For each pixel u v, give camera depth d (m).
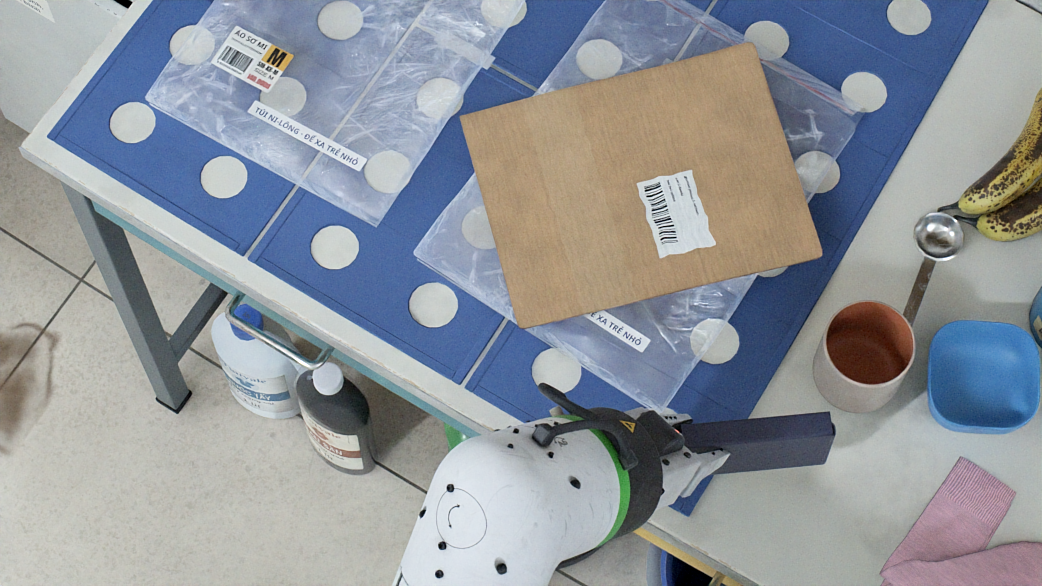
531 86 1.985
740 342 1.856
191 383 2.634
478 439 1.463
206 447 2.593
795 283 1.883
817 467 1.801
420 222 1.915
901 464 1.801
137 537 2.535
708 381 1.839
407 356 1.855
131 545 2.530
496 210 1.878
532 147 1.909
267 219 1.916
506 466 1.434
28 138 1.961
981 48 2.001
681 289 1.841
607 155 1.904
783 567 1.758
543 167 1.898
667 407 1.829
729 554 1.765
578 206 1.880
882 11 2.018
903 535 1.770
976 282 1.884
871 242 1.905
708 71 1.941
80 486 2.567
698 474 1.640
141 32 2.012
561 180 1.892
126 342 2.661
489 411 1.830
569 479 1.470
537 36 2.008
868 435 1.815
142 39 2.009
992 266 1.891
